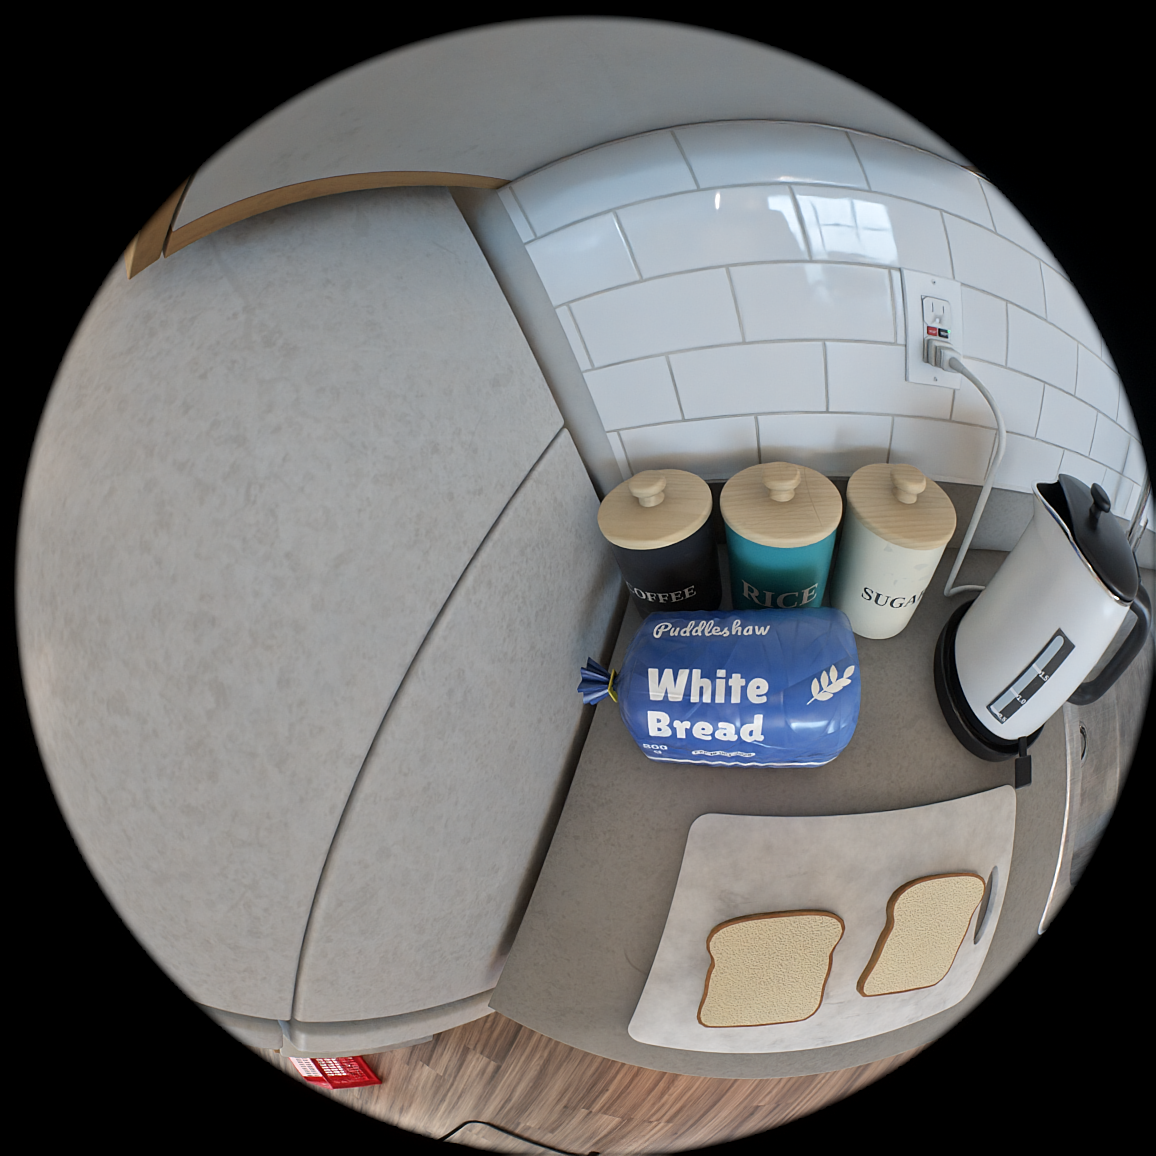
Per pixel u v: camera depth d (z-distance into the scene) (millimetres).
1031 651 100
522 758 278
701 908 191
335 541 143
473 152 89
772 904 171
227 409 81
